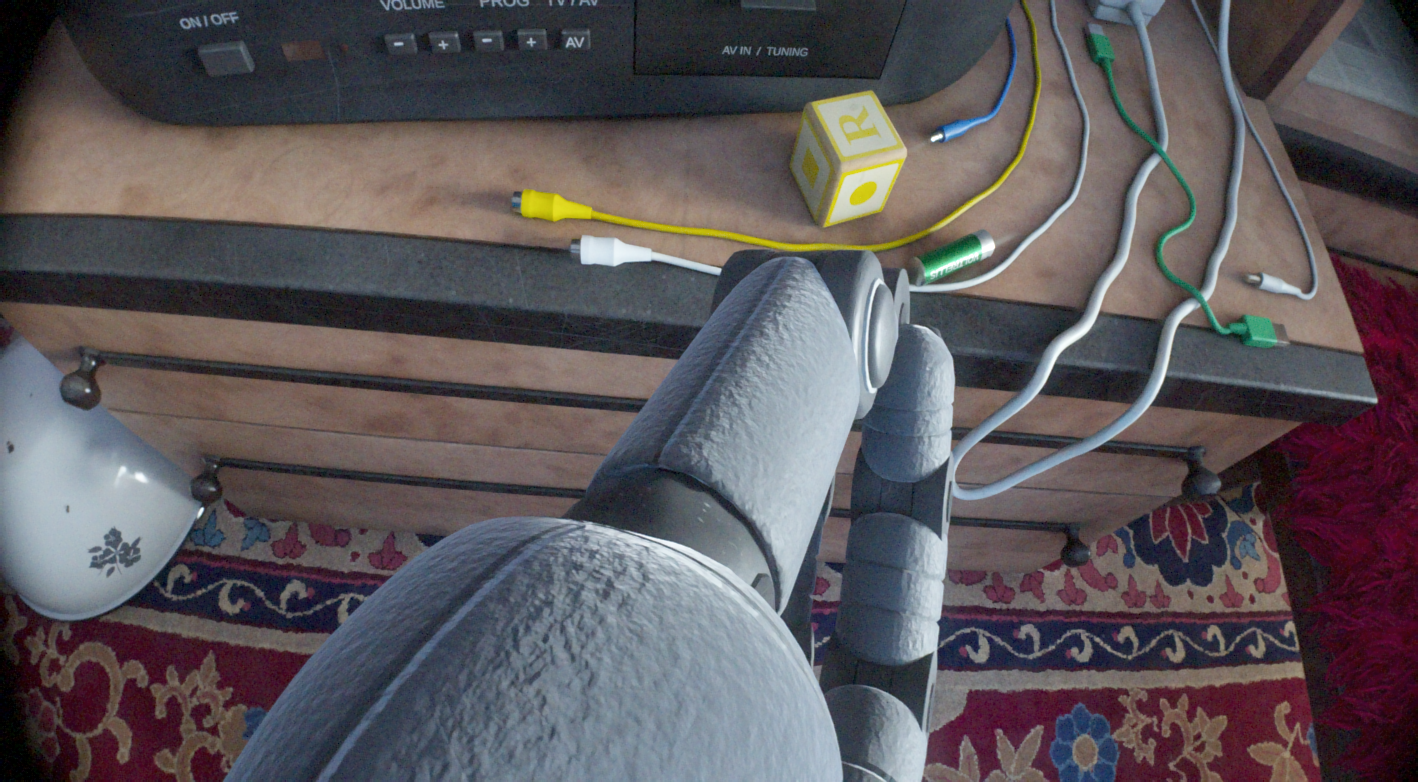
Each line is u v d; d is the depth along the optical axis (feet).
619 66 1.158
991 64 1.432
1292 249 1.355
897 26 1.168
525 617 0.165
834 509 1.938
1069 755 2.304
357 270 1.028
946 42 1.220
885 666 0.468
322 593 2.189
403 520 2.193
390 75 1.093
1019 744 2.300
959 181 1.274
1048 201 1.288
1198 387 1.193
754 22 1.120
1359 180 1.596
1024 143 1.328
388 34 1.028
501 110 1.141
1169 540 2.697
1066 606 2.526
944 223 1.213
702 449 0.258
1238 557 2.709
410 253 1.053
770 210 1.183
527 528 0.205
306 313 1.062
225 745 1.956
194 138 1.088
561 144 1.179
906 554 0.480
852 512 0.513
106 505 1.892
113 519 1.917
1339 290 1.332
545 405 1.434
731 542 0.239
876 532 0.492
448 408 1.458
